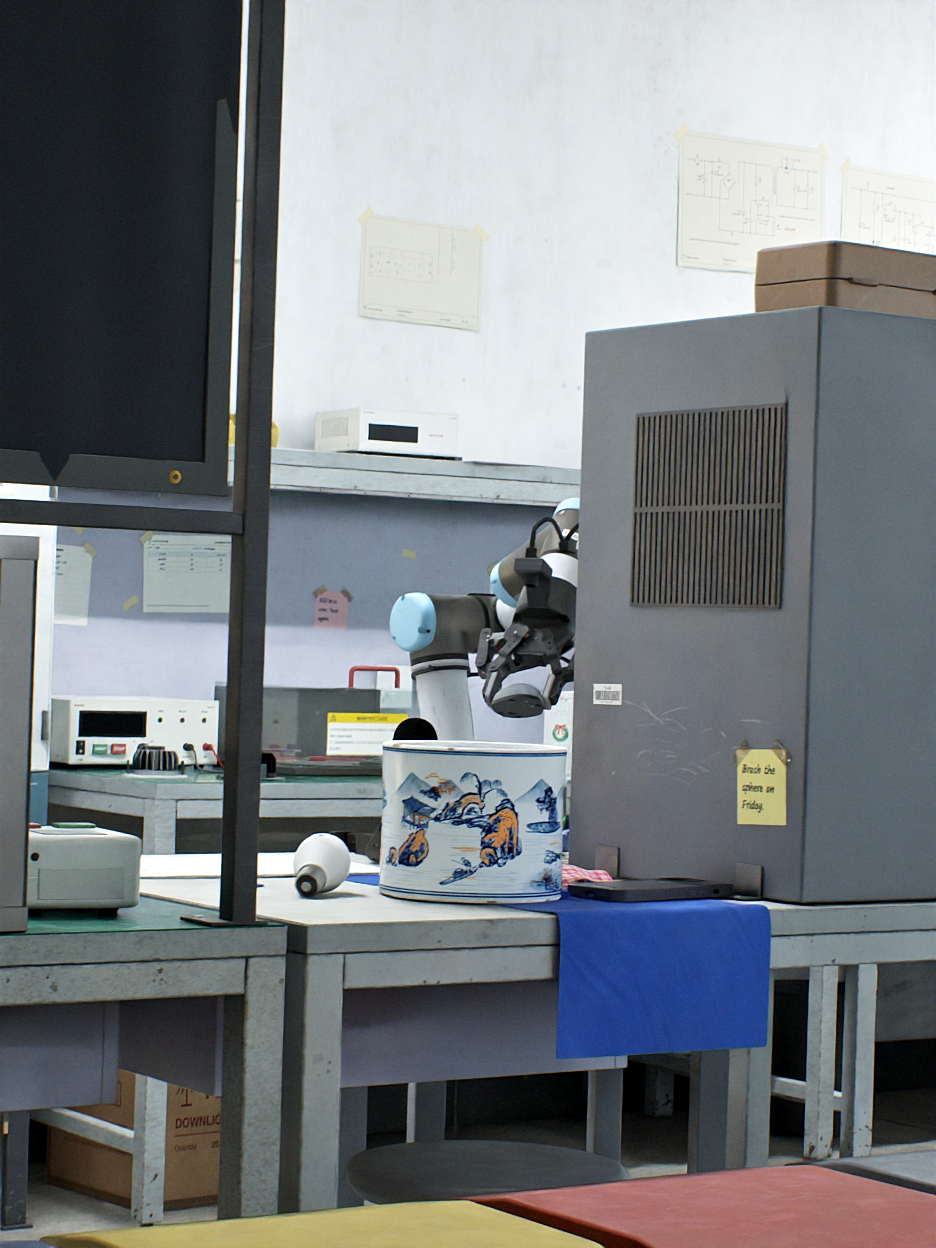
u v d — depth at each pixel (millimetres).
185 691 5685
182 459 2536
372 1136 5953
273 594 5792
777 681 2972
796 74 6600
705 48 6452
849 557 2962
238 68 2557
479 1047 2983
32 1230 4928
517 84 6171
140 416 2510
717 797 3046
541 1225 2352
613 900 2892
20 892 2444
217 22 2546
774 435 2985
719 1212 2429
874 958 2976
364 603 5912
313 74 5891
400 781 2865
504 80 6152
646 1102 6333
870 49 6723
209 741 5350
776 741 2971
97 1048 2740
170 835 4855
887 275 3191
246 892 2565
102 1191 5197
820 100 6641
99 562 5577
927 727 3025
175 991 2526
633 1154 5842
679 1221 2386
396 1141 5903
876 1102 6611
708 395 3077
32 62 2449
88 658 5566
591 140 6281
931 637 3026
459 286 6094
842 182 6681
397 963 2653
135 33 2498
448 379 6084
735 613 3030
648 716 3146
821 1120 5662
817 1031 5665
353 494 5893
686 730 3091
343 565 5882
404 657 5967
